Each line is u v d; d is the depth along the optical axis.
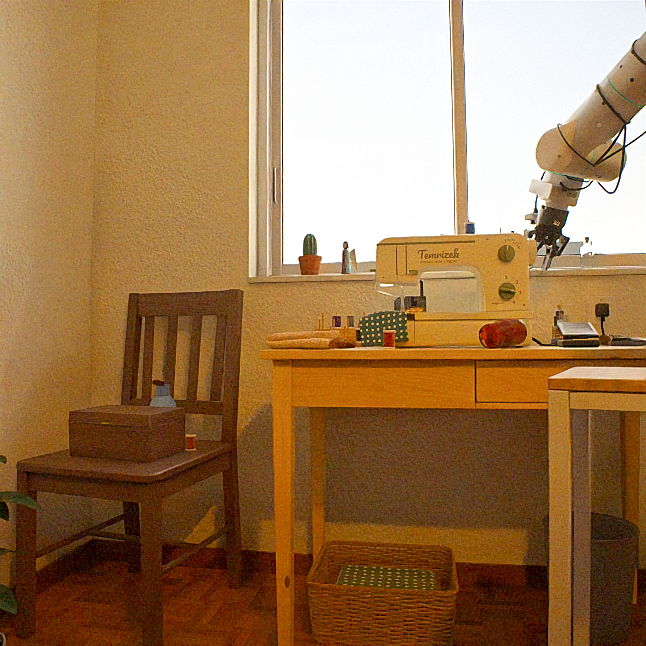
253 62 1.945
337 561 1.678
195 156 1.923
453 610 1.345
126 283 1.952
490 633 1.427
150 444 1.416
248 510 1.854
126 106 1.974
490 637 1.407
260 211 1.981
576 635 0.948
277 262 2.013
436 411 1.760
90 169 1.971
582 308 1.695
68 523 1.819
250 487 1.855
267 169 1.985
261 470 1.850
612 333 1.678
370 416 1.795
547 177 1.443
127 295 1.950
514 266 1.388
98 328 1.966
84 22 1.925
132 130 1.967
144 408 1.554
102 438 1.457
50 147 1.751
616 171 1.324
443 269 1.485
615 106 1.147
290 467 1.299
